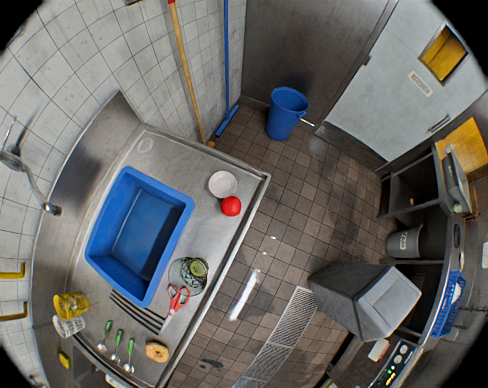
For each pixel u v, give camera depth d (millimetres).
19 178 161
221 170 542
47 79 133
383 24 286
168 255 356
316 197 1389
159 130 542
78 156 345
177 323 411
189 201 391
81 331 345
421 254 879
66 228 369
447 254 441
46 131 210
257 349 1033
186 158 551
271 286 1191
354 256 1256
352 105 1006
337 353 983
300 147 1516
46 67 107
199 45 588
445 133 498
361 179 1459
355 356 734
